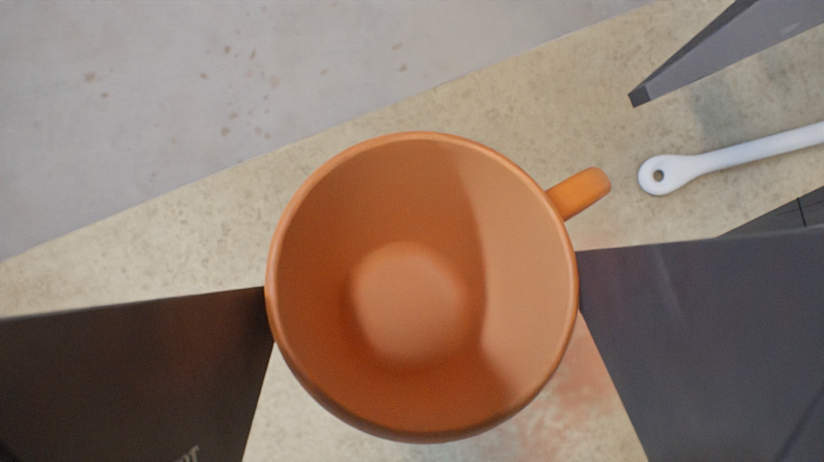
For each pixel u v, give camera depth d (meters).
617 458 0.303
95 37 1.011
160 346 0.076
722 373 0.063
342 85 1.046
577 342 0.297
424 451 0.296
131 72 1.019
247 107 1.037
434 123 0.285
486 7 1.054
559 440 0.300
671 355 0.077
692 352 0.070
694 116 0.294
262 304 0.123
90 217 1.030
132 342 0.069
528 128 0.289
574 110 0.290
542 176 0.291
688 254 0.069
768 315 0.053
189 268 0.282
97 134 1.022
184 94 1.028
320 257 0.163
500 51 1.061
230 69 1.030
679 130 0.294
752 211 0.299
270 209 0.283
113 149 1.025
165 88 1.025
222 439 0.092
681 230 0.297
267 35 1.031
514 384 0.126
